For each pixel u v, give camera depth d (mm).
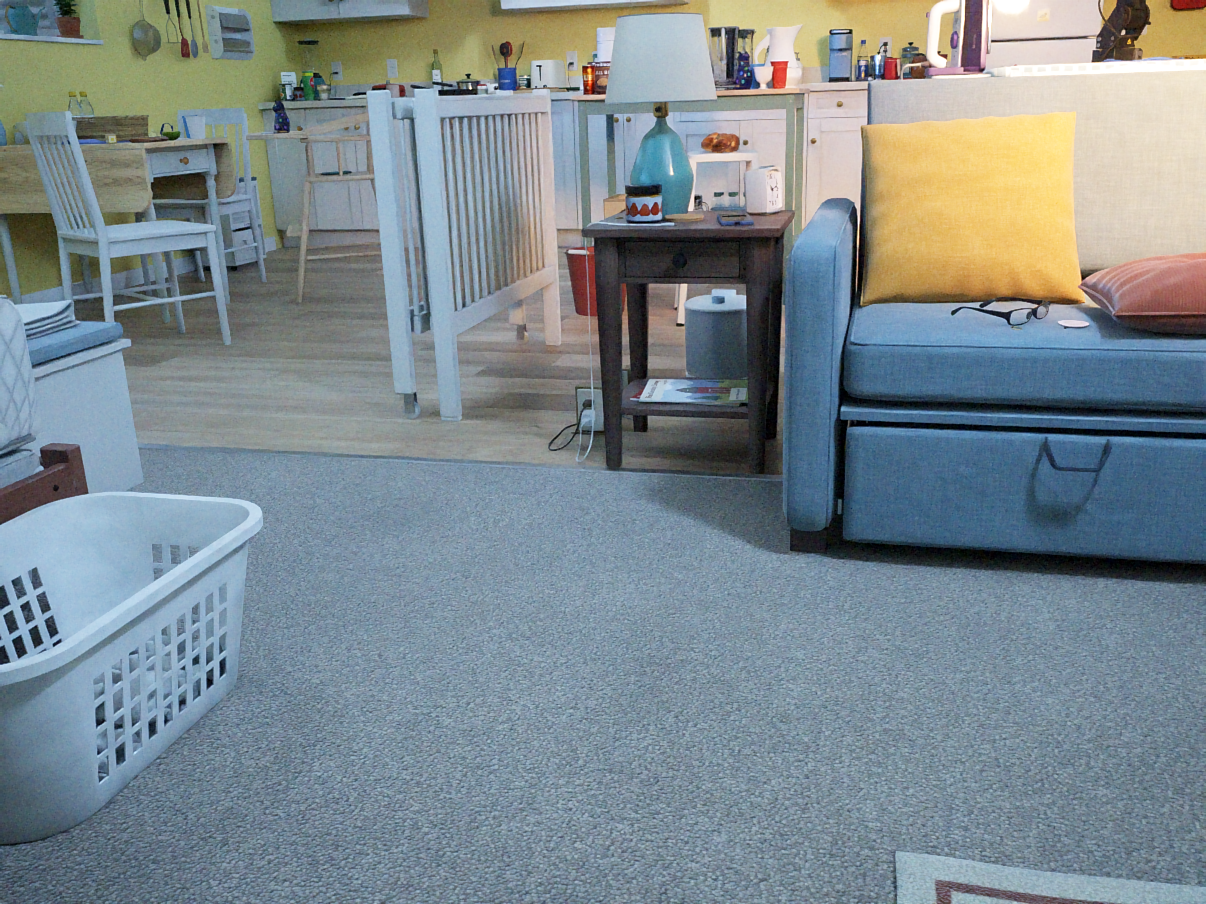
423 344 4144
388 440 2964
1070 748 1488
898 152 2273
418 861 1307
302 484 2637
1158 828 1323
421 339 4234
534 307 4818
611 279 2538
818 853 1298
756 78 4452
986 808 1370
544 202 3819
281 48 7104
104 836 1371
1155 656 1719
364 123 6782
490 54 7036
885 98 2400
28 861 1330
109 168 4494
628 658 1766
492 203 3385
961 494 1993
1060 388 1898
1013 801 1381
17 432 1794
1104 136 2287
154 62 5898
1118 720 1550
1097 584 1973
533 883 1264
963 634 1808
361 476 2681
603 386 2628
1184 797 1378
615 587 2025
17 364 1776
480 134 3228
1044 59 5670
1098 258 2303
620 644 1812
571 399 3312
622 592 2003
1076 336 1904
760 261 2443
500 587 2040
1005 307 2159
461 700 1658
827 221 2214
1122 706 1584
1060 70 2599
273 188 7054
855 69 6520
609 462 2689
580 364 3748
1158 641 1765
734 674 1706
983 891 1216
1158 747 1484
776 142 6222
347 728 1593
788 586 2005
